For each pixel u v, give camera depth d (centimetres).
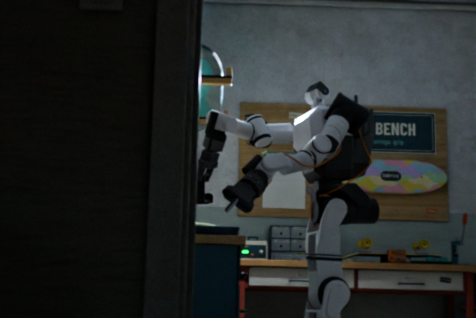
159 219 152.7
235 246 278.1
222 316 273.4
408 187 566.4
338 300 327.5
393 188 566.0
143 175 155.7
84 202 154.3
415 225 569.1
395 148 578.0
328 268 334.1
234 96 584.3
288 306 555.8
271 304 555.8
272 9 598.2
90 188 154.9
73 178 155.2
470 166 578.6
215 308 273.8
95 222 153.6
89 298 150.8
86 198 154.5
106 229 153.4
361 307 556.9
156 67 158.6
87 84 158.9
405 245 566.2
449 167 578.1
